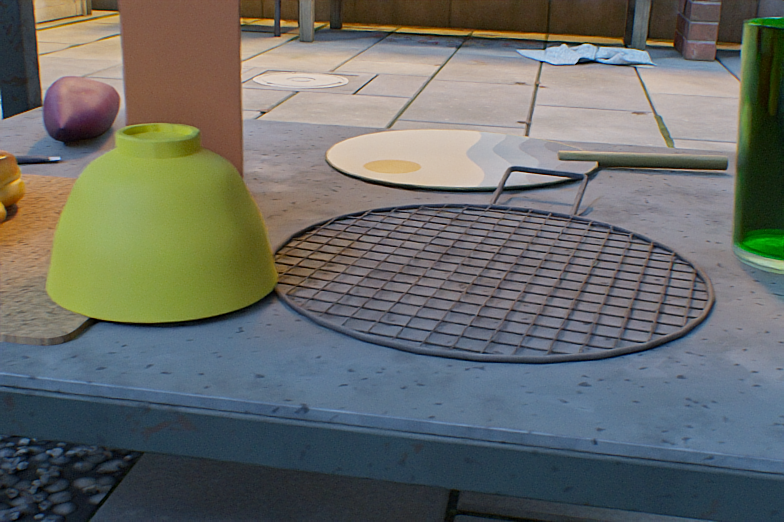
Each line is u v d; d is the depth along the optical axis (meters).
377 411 0.423
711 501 0.405
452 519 0.759
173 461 0.816
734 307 0.552
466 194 0.759
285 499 0.769
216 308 0.504
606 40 3.842
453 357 0.474
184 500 0.763
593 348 0.493
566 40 3.797
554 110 2.382
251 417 0.429
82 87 0.873
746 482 0.399
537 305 0.545
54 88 0.854
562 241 0.656
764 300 0.564
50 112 0.835
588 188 0.788
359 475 0.429
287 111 2.259
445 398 0.436
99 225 0.493
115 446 0.446
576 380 0.458
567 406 0.433
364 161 0.835
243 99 2.389
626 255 0.626
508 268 0.601
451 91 2.589
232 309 0.510
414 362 0.470
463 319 0.523
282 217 0.686
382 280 0.574
